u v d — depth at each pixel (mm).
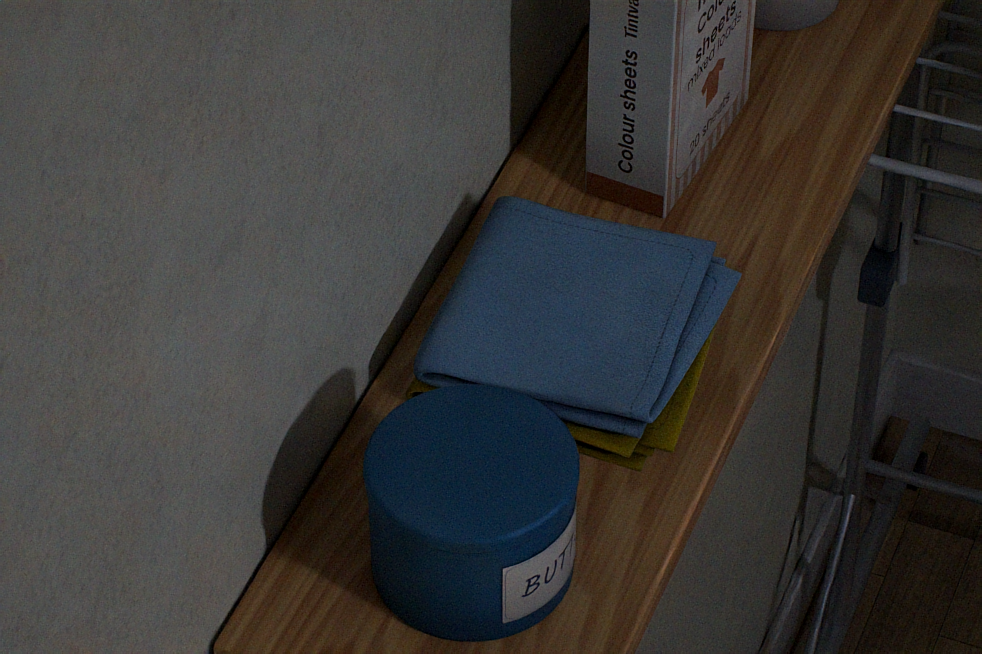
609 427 1308
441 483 1218
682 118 1408
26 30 926
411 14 1277
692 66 1395
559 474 1222
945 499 2958
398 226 1340
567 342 1338
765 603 2667
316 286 1255
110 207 1026
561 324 1346
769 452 2466
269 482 1267
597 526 1294
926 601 2862
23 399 1000
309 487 1313
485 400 1253
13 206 952
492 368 1324
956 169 2793
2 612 1033
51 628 1079
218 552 1229
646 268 1373
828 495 2844
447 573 1214
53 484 1044
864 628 2838
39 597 1061
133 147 1030
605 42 1377
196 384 1151
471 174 1427
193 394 1151
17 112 936
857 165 1469
